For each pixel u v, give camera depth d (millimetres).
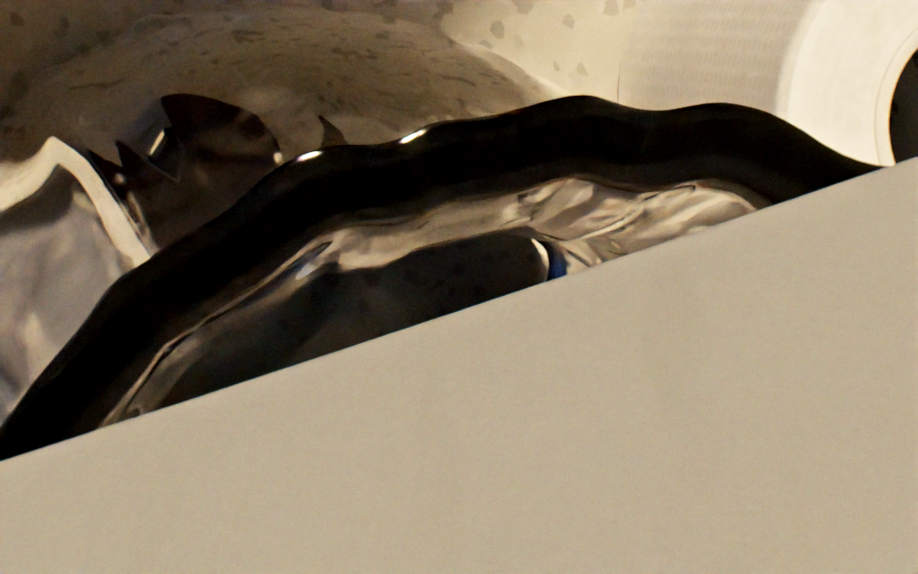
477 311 77
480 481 63
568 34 330
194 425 75
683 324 69
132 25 322
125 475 73
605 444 62
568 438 63
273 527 64
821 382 61
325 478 67
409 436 68
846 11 257
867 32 258
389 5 327
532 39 329
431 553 59
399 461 66
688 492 57
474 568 57
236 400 76
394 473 65
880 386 59
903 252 68
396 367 74
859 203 74
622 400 65
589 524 58
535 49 329
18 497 74
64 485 74
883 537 51
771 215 76
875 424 57
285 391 75
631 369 67
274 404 74
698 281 72
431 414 69
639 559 55
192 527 67
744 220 76
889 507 53
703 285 71
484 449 65
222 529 66
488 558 58
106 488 72
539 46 329
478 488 62
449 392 70
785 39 260
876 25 258
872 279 67
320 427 71
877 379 60
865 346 62
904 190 73
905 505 53
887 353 61
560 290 76
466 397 69
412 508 62
